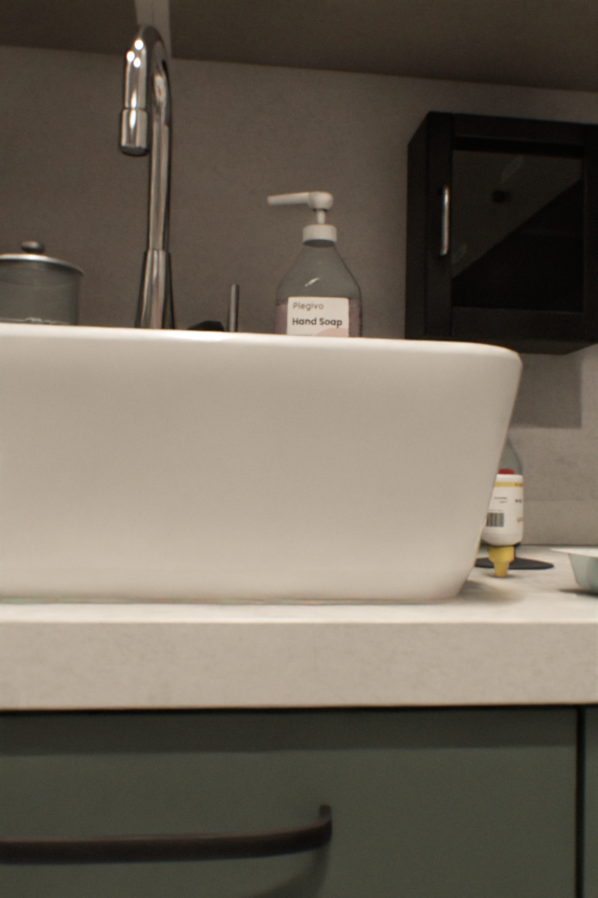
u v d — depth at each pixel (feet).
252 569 1.595
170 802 1.473
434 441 1.600
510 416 1.692
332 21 3.165
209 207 3.473
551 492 3.601
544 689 1.495
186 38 3.307
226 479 1.565
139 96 2.315
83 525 1.547
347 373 1.565
